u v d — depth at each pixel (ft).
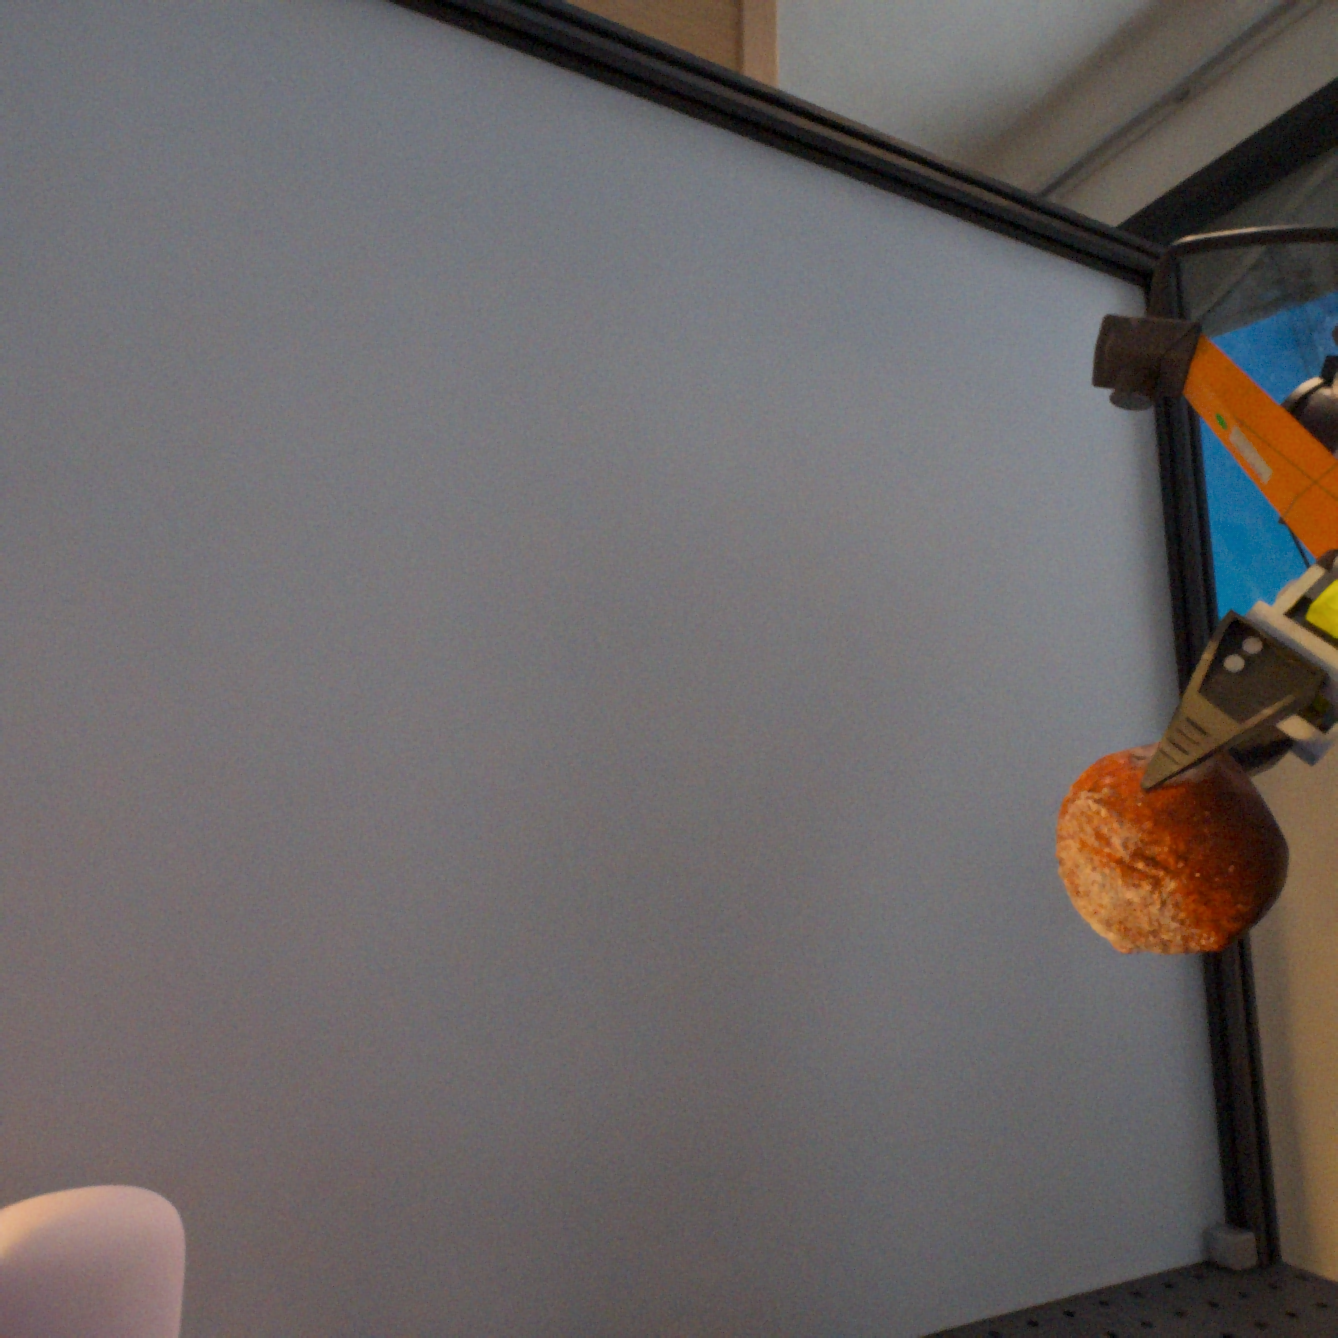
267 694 1.275
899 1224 1.577
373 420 1.396
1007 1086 1.719
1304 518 1.204
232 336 1.326
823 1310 1.494
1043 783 1.873
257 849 1.241
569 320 1.565
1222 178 3.832
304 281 1.383
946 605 1.833
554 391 1.533
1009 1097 1.718
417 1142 1.272
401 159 1.478
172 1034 1.169
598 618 1.506
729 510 1.646
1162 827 1.105
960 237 2.008
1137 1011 1.890
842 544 1.744
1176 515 2.143
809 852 1.611
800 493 1.719
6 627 1.158
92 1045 1.132
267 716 1.271
